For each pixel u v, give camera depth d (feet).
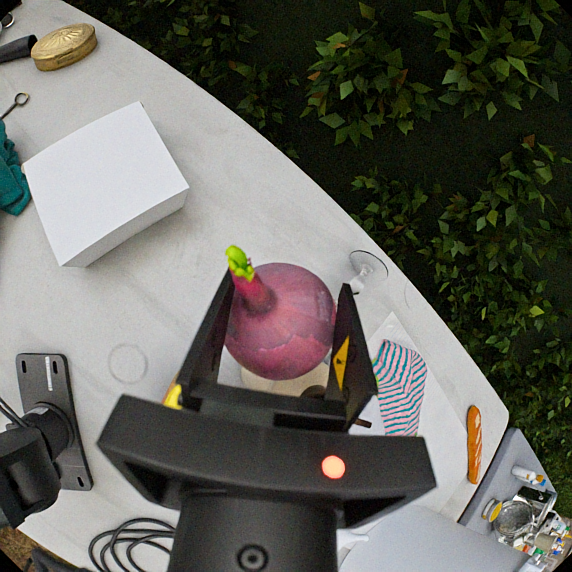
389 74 1.063
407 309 1.419
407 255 2.693
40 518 0.617
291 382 0.700
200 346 0.290
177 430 0.206
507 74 0.576
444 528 1.009
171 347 0.982
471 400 1.607
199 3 1.174
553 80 0.642
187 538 0.170
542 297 1.759
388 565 0.901
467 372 1.599
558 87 0.685
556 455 3.429
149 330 0.959
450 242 1.755
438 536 0.950
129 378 0.907
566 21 0.400
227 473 0.183
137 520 0.795
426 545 0.914
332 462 0.205
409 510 1.273
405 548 0.955
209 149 1.110
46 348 0.789
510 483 1.922
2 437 0.426
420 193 1.663
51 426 0.645
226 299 0.403
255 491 0.188
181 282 1.022
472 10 0.685
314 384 0.695
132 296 0.947
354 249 1.326
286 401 0.270
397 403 1.228
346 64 1.203
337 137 1.614
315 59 1.493
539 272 1.628
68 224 0.686
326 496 0.190
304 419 0.265
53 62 0.769
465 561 0.698
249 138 1.185
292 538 0.171
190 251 1.046
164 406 0.223
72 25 0.742
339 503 0.230
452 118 1.293
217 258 1.083
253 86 1.832
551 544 1.342
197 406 0.264
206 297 1.052
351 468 0.202
